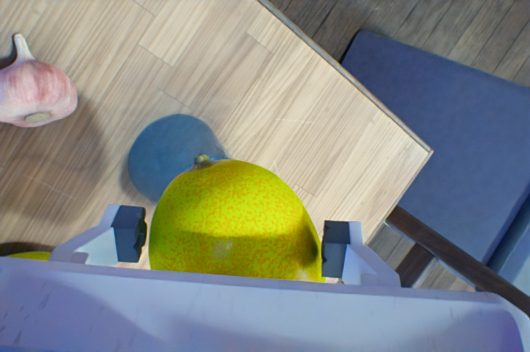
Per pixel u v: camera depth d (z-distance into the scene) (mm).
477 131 1014
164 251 224
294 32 448
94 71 384
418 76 1154
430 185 1062
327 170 526
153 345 161
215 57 423
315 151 509
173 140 436
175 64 410
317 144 507
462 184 1010
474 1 1490
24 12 346
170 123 429
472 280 816
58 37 363
